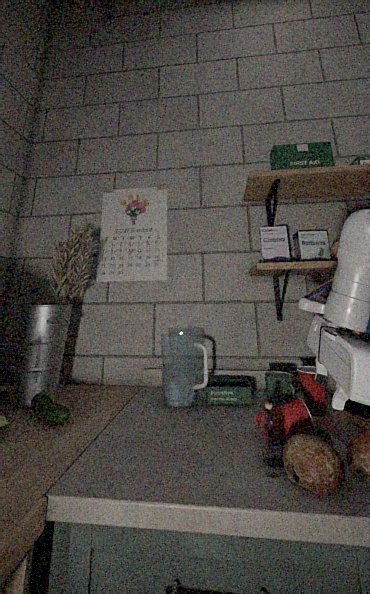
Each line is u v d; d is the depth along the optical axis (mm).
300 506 414
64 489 459
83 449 583
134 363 1045
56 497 443
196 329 1052
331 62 1308
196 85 1366
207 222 1164
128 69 1447
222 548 415
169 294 1100
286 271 868
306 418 601
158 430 664
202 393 925
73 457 553
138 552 432
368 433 506
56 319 884
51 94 1463
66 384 1047
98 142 1343
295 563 401
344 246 473
